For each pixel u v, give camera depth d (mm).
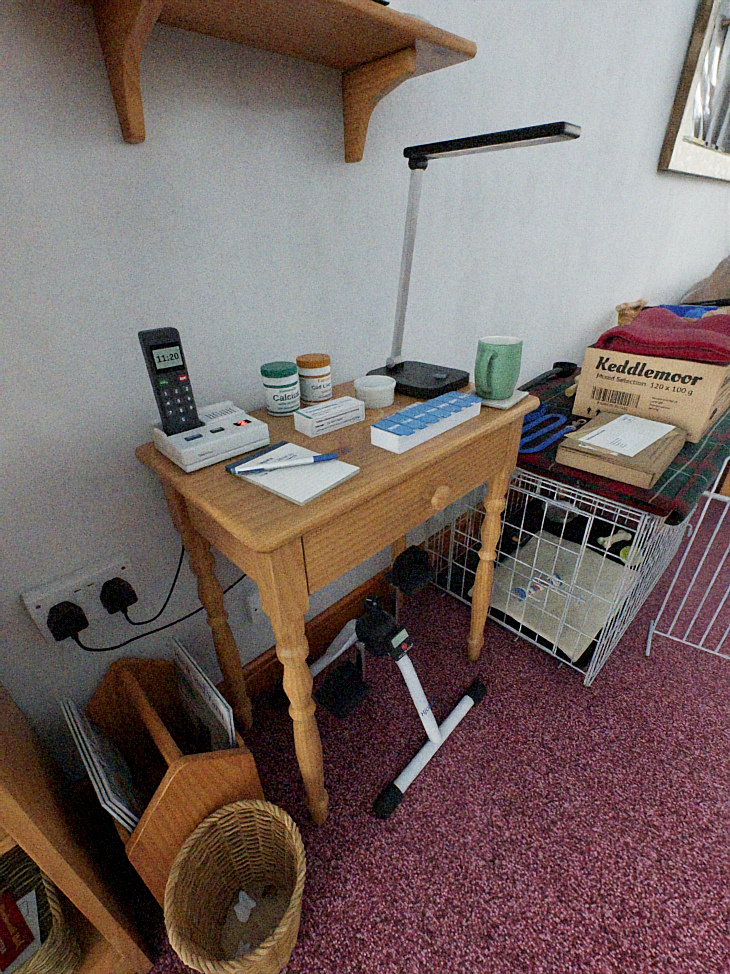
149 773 893
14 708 657
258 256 737
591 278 1663
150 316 654
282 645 599
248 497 535
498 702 1069
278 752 981
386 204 883
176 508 698
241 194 684
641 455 876
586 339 1832
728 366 941
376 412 772
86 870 582
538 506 1798
